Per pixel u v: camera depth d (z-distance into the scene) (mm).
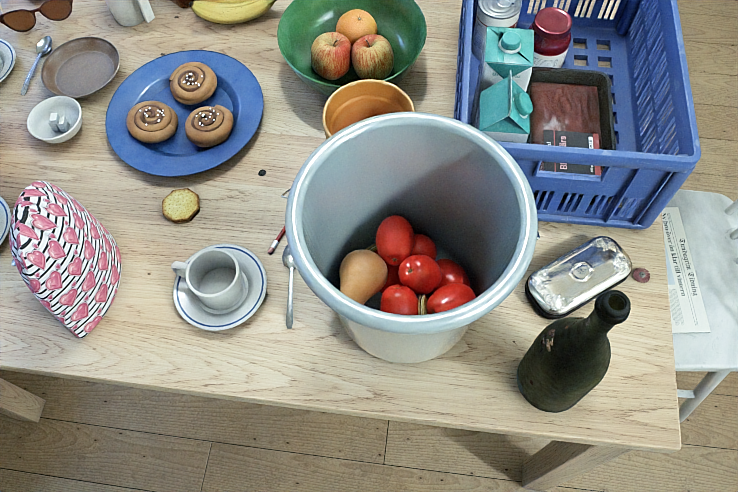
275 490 1543
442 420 881
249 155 1092
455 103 1100
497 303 675
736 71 2096
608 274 937
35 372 942
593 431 869
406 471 1555
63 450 1598
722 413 1595
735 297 1256
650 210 943
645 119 1033
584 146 996
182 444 1598
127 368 927
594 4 1140
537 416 880
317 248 816
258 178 1070
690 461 1545
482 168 790
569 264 946
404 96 980
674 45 929
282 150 1094
